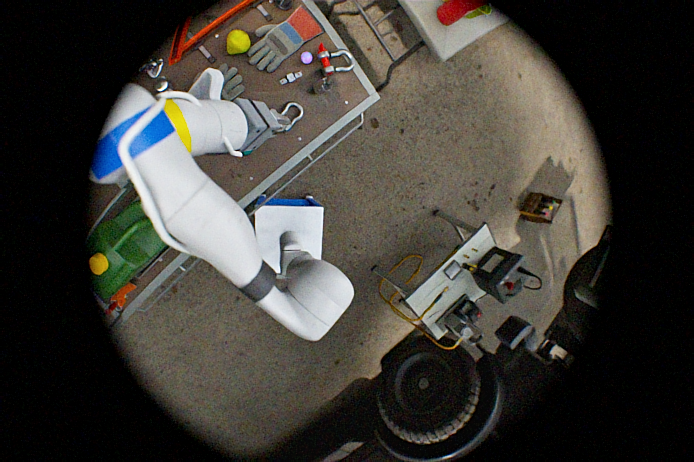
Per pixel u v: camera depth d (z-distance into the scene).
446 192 1.748
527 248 2.229
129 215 0.544
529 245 2.229
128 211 0.543
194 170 0.212
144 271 0.717
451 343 1.686
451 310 1.372
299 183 1.409
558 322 1.494
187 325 1.400
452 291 1.356
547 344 1.405
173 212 0.197
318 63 0.730
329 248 1.570
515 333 1.476
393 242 1.712
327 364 1.806
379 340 1.904
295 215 0.997
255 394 1.679
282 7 0.634
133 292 0.718
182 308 1.367
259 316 1.536
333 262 1.604
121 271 0.482
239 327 1.511
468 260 1.337
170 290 1.319
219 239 0.225
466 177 1.773
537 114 1.867
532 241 2.230
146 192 0.173
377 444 1.530
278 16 0.655
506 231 2.062
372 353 1.918
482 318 2.262
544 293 2.564
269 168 0.768
